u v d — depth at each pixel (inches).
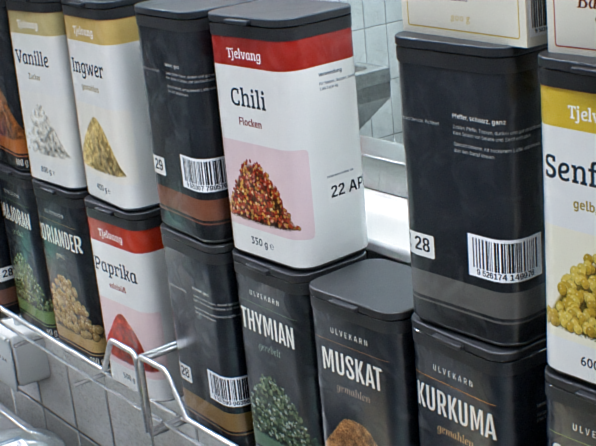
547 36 28.11
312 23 35.20
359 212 37.81
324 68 35.77
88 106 44.72
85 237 48.26
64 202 48.13
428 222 31.54
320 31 35.37
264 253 38.16
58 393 64.55
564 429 29.31
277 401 39.75
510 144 28.97
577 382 28.70
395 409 34.74
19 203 52.13
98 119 44.28
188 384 44.15
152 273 45.14
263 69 35.65
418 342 33.17
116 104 43.08
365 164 44.41
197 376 43.39
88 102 44.64
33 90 47.71
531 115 29.07
